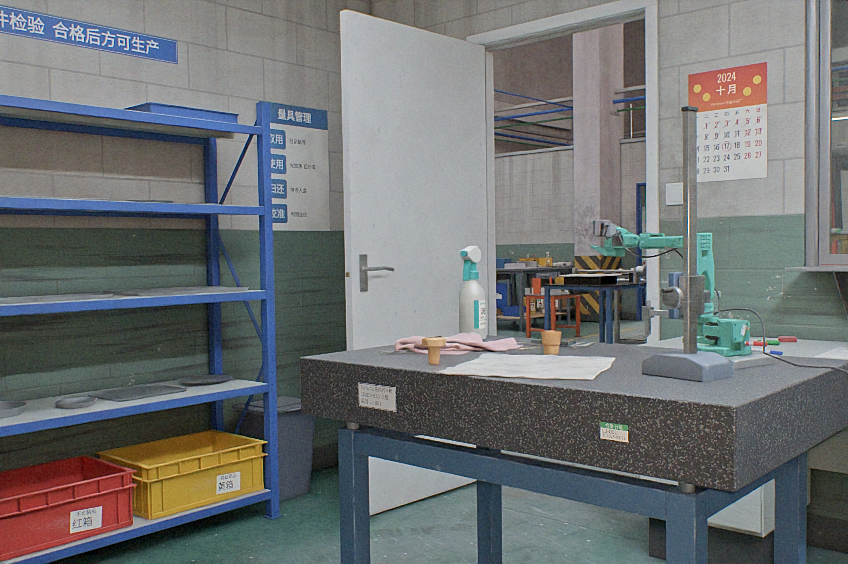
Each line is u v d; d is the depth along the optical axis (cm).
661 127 331.3
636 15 341.2
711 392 134.1
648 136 333.9
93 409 286.2
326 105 415.2
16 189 304.1
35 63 308.4
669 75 328.2
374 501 341.8
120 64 333.4
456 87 373.8
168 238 350.7
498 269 1127.5
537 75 1733.0
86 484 284.6
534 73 1724.7
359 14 331.2
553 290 1018.2
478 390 154.4
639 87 1220.6
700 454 126.2
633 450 133.6
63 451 318.6
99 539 285.1
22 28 304.6
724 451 123.6
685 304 148.7
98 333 328.3
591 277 719.1
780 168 301.4
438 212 366.7
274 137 391.2
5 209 298.9
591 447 138.8
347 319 333.5
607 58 1231.1
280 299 395.6
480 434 154.6
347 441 185.1
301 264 404.8
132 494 311.1
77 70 320.3
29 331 308.4
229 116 329.4
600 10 345.7
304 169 405.1
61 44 315.5
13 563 263.8
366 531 187.6
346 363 178.4
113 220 332.2
